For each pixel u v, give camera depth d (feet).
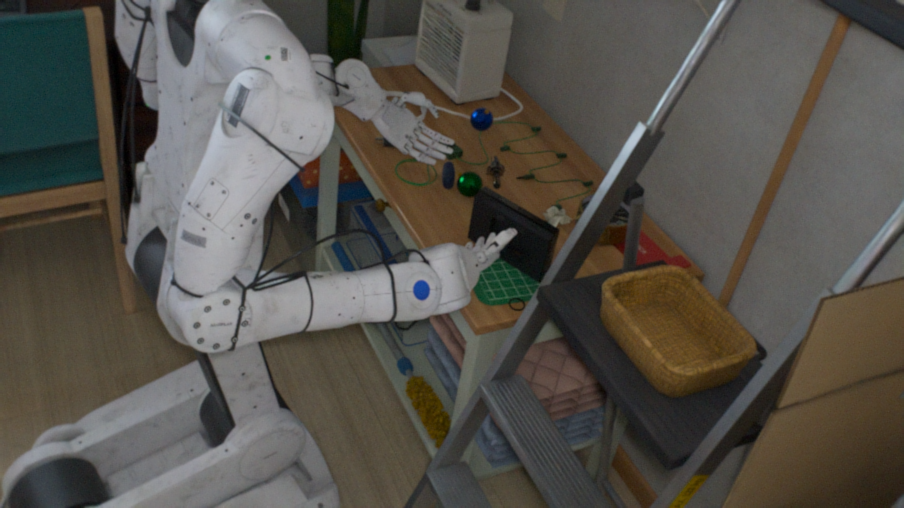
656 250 6.138
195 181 3.424
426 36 7.489
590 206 4.740
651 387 4.371
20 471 5.133
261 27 3.473
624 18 6.502
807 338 3.103
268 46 3.400
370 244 8.600
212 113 3.942
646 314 4.771
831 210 5.097
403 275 4.107
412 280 4.133
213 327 3.566
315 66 5.658
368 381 8.042
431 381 7.294
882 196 4.771
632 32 6.447
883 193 4.762
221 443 5.431
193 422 5.741
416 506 5.777
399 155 6.693
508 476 7.415
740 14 5.467
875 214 4.831
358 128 6.920
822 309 3.026
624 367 4.457
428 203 6.254
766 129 5.438
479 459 6.730
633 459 7.414
